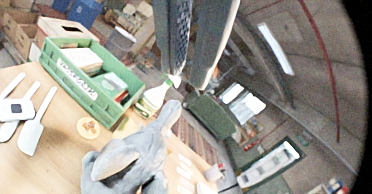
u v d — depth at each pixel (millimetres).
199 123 4119
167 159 565
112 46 2030
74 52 468
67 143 313
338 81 838
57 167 253
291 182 1788
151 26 3364
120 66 630
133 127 546
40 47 885
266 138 3250
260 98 4550
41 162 231
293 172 1887
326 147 1410
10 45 1015
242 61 4174
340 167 922
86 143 357
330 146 1325
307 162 1693
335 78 879
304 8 754
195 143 2826
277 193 1852
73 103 417
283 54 1710
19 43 909
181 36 59
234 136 4190
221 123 3759
